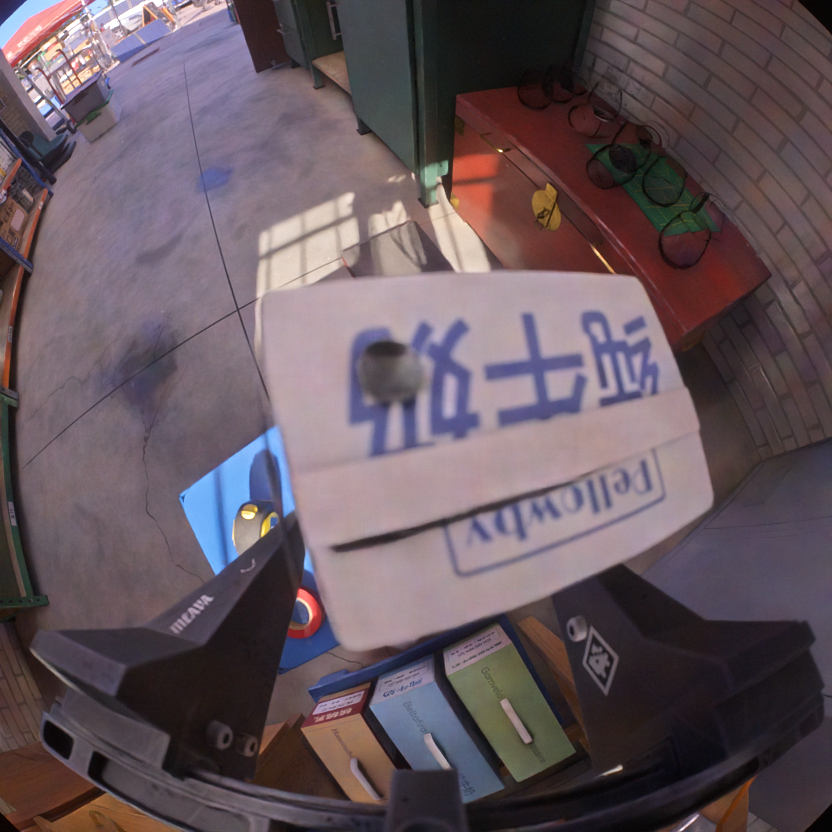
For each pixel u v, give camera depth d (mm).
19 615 838
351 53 876
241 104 1517
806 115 252
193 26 2713
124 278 1200
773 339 724
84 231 1335
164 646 50
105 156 1566
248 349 1074
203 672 55
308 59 1307
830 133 219
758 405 869
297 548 102
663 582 717
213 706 56
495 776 521
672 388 51
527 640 788
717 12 234
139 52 2741
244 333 1089
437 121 874
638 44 536
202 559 919
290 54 1444
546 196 708
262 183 1276
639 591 68
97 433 1029
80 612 863
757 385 847
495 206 928
